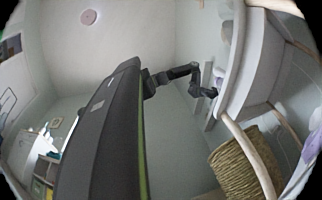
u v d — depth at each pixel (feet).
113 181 0.314
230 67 0.737
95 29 5.281
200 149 3.748
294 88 0.580
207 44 3.158
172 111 5.774
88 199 0.235
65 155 0.495
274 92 0.957
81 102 6.812
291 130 0.547
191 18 3.685
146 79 2.124
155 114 5.621
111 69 7.325
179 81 7.126
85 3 3.790
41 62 4.791
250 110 1.032
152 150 3.871
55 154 2.407
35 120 4.234
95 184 0.300
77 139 0.580
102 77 7.570
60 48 5.231
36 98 4.553
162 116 5.476
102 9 4.500
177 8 4.805
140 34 6.135
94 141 0.507
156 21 5.697
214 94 1.571
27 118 3.355
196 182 2.667
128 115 0.668
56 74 6.364
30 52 3.136
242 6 0.378
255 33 0.424
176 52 6.834
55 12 3.138
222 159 1.234
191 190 2.456
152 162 3.442
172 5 5.025
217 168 1.298
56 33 4.345
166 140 4.247
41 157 1.783
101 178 0.321
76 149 0.501
